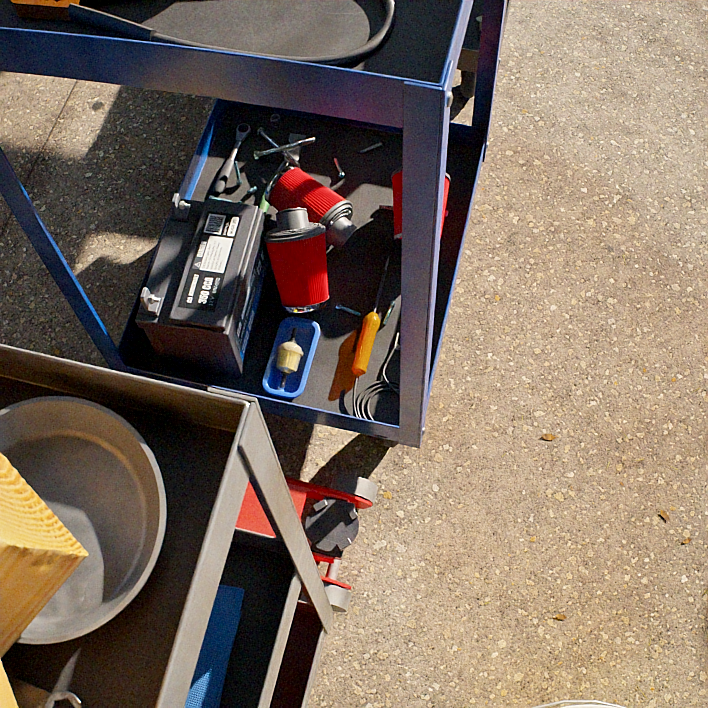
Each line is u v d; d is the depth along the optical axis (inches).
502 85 67.58
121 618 20.91
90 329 46.91
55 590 18.98
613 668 50.27
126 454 21.75
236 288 48.29
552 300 60.01
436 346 53.42
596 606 51.80
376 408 51.94
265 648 33.58
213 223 49.65
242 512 49.50
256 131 60.15
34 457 21.95
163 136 66.34
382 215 57.17
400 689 50.19
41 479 21.71
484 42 50.58
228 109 61.01
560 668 50.40
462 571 52.91
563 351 58.50
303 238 50.71
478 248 61.73
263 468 23.21
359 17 28.68
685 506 54.08
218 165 59.09
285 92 26.62
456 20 25.92
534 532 53.74
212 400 21.18
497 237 62.06
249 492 49.95
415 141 27.13
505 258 61.37
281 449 56.24
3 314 60.57
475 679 50.31
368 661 50.89
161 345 50.37
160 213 63.52
